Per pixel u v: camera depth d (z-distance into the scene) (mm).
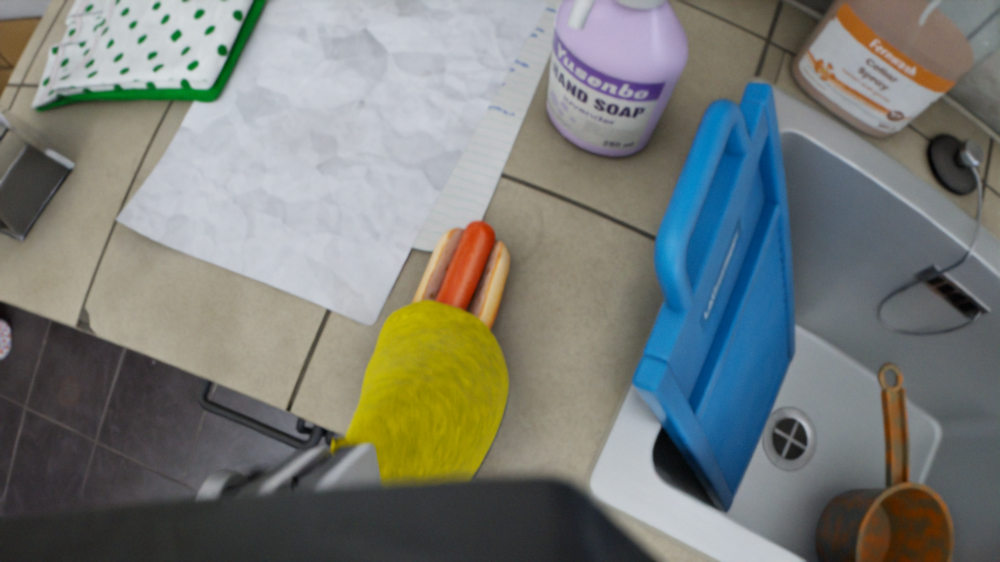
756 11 240
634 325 302
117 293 349
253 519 51
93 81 296
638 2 162
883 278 335
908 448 404
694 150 190
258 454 1235
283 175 316
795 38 239
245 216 325
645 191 285
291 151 312
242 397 1218
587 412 316
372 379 190
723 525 312
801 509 521
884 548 507
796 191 310
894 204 258
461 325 266
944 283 289
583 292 304
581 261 300
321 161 310
